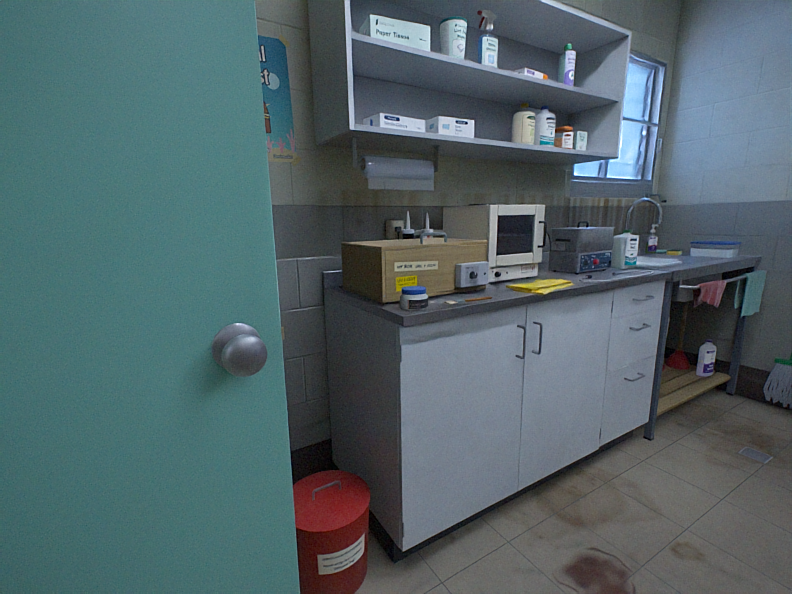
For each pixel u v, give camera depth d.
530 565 1.329
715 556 1.362
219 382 0.531
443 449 1.285
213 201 0.492
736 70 2.373
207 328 0.512
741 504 1.601
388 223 1.671
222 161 0.491
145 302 0.469
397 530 1.276
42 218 0.409
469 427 1.333
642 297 1.784
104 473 0.475
